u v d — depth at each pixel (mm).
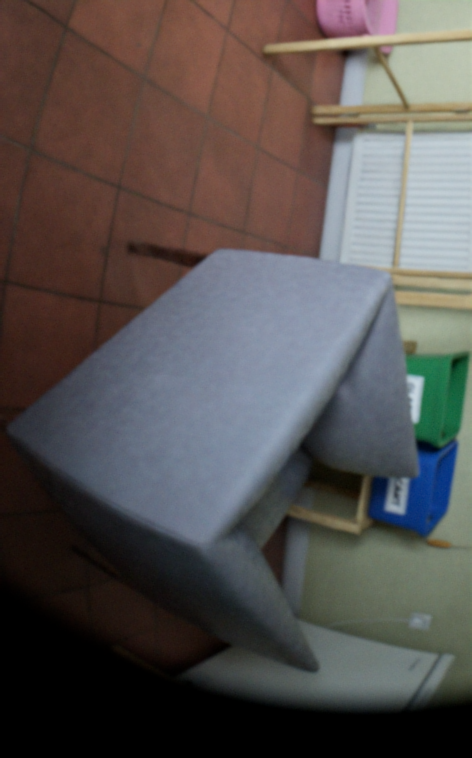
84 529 640
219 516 516
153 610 1054
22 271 1010
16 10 1043
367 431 1073
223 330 902
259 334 886
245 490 565
